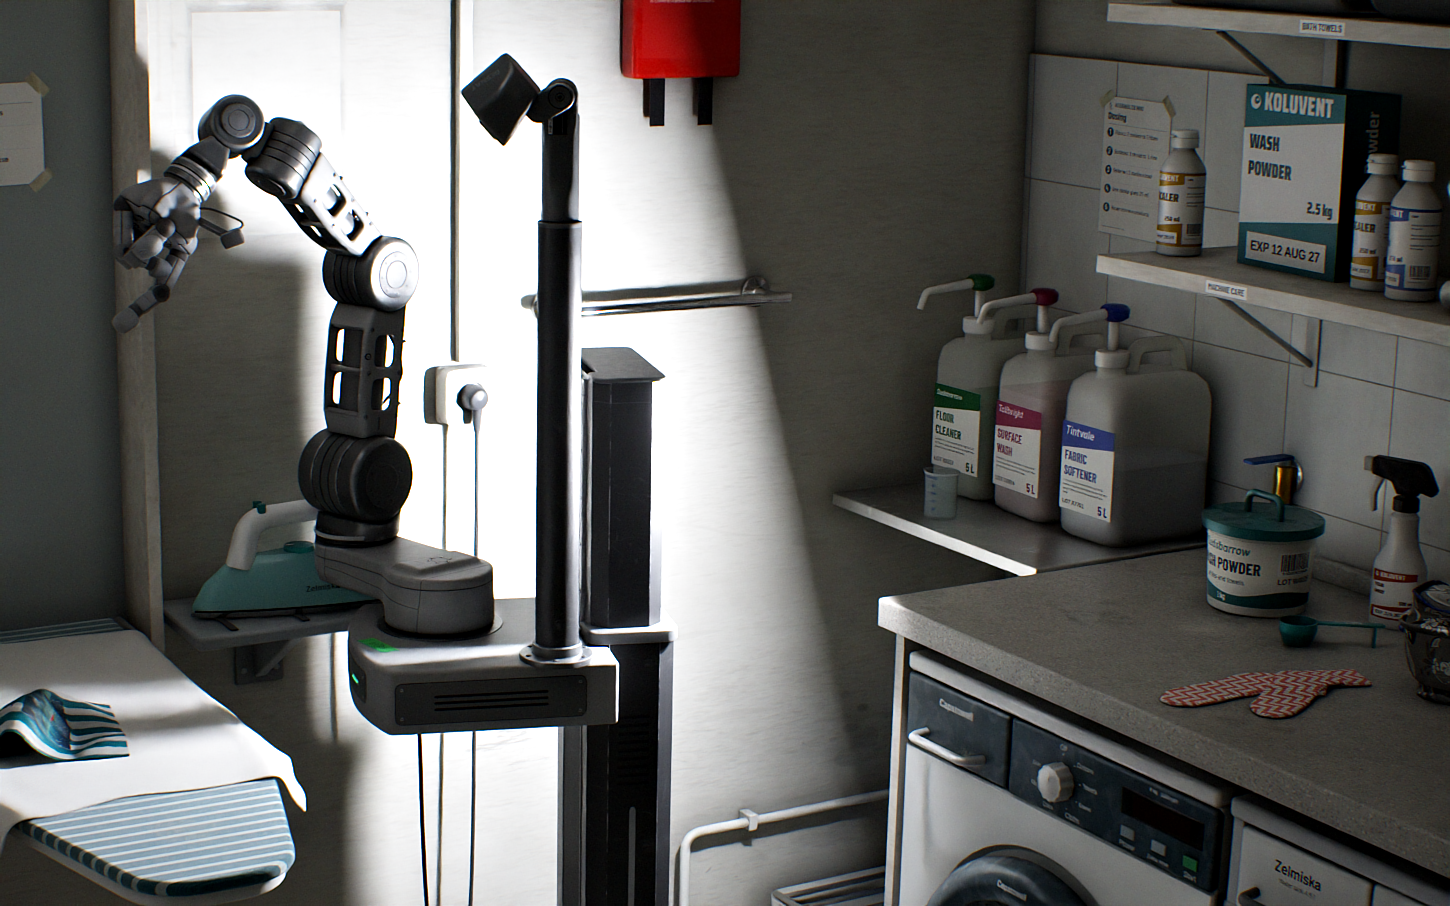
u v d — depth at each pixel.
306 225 2.947
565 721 2.840
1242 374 3.381
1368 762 2.500
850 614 3.774
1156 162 3.493
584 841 2.988
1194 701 2.685
